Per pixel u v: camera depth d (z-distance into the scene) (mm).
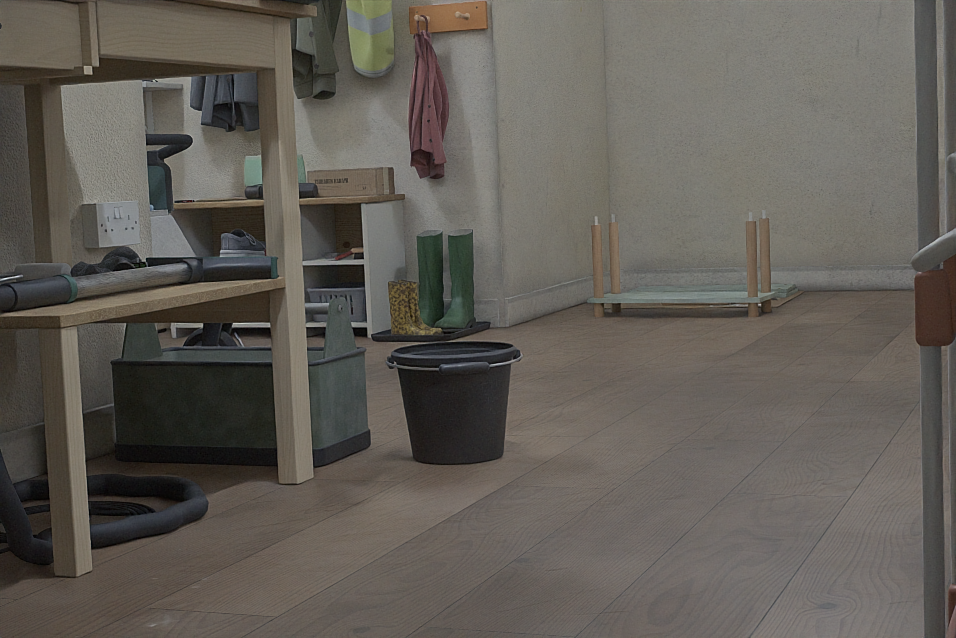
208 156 5730
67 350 2218
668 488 2671
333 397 3040
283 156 2790
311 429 2986
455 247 5283
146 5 2395
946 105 1436
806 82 6220
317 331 5416
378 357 4688
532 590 2072
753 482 2691
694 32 6353
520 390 3889
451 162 5407
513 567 2193
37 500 2793
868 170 6172
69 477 2224
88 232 3180
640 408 3533
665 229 6475
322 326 5295
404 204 5483
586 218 6249
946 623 1854
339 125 5538
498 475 2843
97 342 3227
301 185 5291
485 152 5361
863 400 3513
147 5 2398
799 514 2440
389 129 5474
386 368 4424
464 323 5236
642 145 6473
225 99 5498
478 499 2647
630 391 3796
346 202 5206
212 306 2886
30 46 2168
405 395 2988
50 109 2963
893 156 6134
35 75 2283
